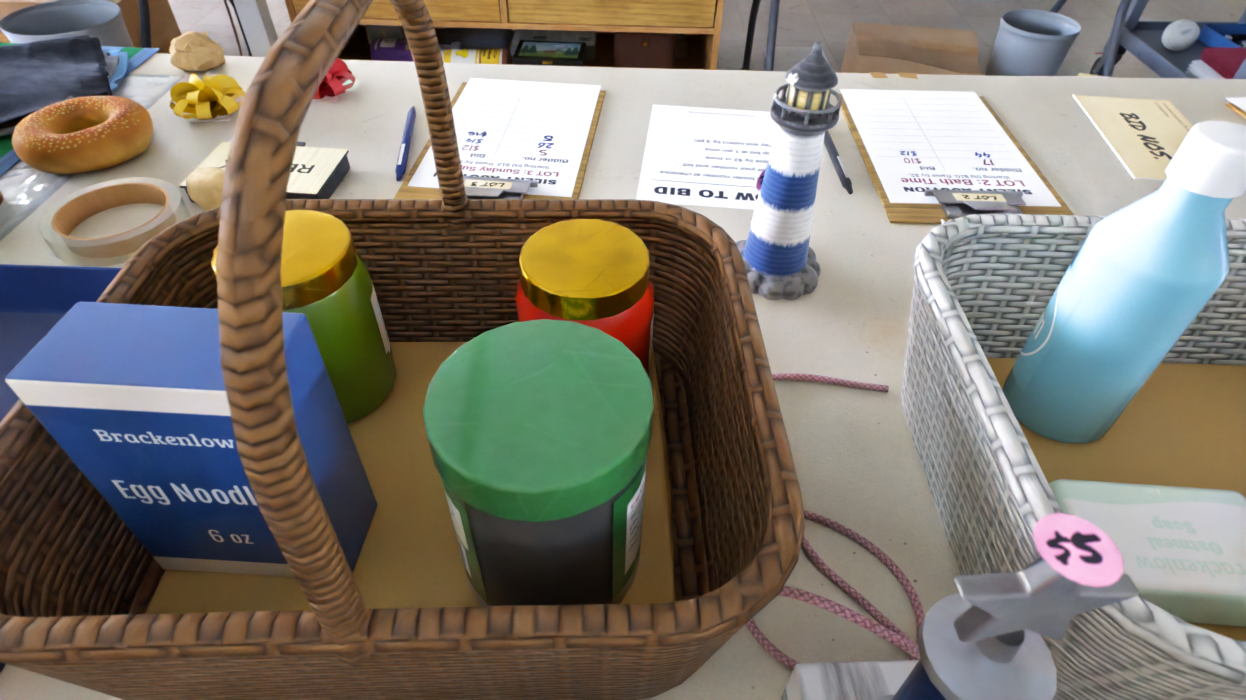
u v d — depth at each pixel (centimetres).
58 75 69.6
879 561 36.3
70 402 24.4
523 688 28.4
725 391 35.1
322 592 20.6
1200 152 28.7
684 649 24.7
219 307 16.2
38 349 24.8
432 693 28.7
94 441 25.8
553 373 26.6
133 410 24.5
